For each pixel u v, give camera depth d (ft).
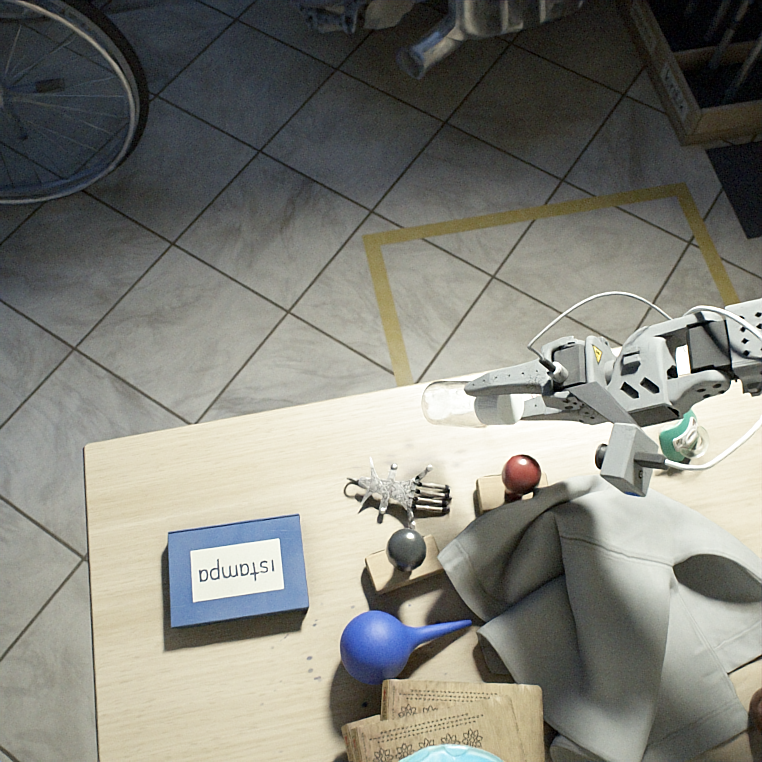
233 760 1.999
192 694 2.065
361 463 2.332
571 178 6.350
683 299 5.874
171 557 2.161
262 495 2.291
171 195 6.284
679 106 6.396
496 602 2.149
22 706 4.699
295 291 5.908
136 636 2.126
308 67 6.863
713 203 6.248
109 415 5.487
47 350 5.701
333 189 6.311
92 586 2.183
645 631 2.030
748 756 2.001
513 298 5.880
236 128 6.574
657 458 1.629
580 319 5.803
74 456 5.360
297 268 5.994
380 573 2.144
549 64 6.874
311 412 2.401
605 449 1.728
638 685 1.996
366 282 5.940
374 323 5.791
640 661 2.003
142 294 5.898
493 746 1.806
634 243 6.085
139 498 2.288
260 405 5.517
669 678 2.060
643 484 1.699
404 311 5.834
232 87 6.766
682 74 6.352
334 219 6.184
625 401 1.812
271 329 5.774
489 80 6.797
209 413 5.492
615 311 5.831
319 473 2.319
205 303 5.865
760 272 5.973
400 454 2.343
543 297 5.883
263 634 2.128
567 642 2.101
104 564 2.208
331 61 6.892
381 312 5.826
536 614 2.080
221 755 2.004
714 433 2.370
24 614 4.922
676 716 2.028
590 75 6.819
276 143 6.507
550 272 5.975
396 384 5.584
